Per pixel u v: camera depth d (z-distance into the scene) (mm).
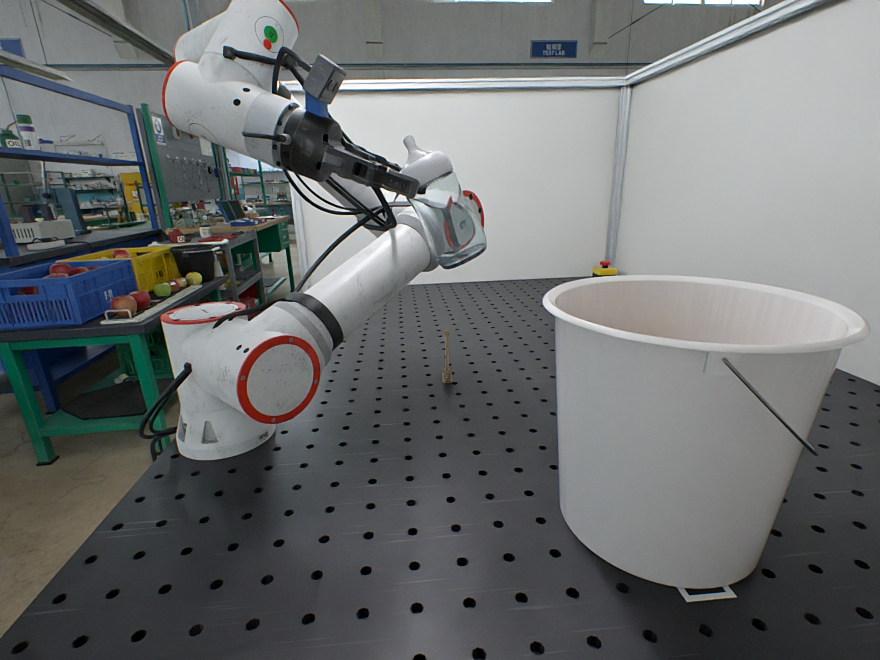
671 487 401
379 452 682
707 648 384
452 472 629
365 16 11131
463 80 1591
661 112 1477
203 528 538
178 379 609
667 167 1461
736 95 1154
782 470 394
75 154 2836
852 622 402
